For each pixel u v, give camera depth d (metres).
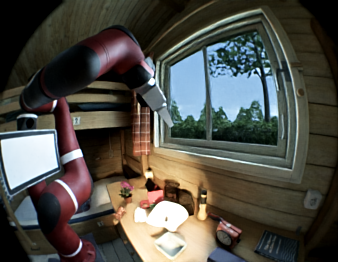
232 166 0.436
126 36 0.132
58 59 0.055
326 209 0.109
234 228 0.296
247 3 0.170
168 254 0.269
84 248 0.212
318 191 0.173
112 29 0.103
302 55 0.144
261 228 0.326
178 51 0.626
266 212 0.351
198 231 0.386
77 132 1.097
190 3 0.410
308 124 0.203
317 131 0.186
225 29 0.356
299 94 0.185
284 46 0.171
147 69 0.218
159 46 0.781
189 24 0.493
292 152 0.278
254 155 0.407
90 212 0.739
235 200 0.472
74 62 0.071
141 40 0.831
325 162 0.162
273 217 0.321
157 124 0.872
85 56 0.077
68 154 0.276
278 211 0.309
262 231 0.307
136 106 0.768
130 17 0.480
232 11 0.260
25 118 0.081
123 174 1.758
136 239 0.324
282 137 0.307
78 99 0.552
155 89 0.259
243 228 0.359
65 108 0.268
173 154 0.714
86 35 0.437
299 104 0.208
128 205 0.548
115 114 0.806
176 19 0.565
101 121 0.728
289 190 0.282
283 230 0.260
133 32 0.682
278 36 0.166
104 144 1.488
